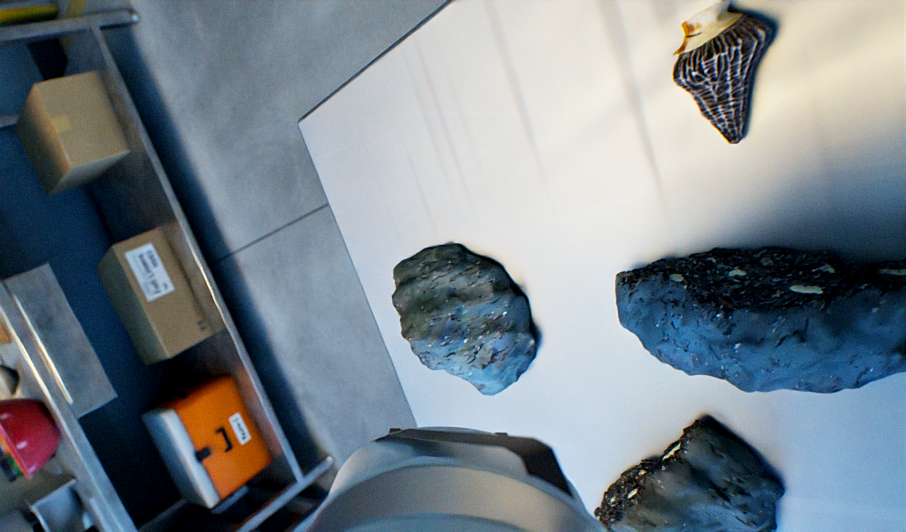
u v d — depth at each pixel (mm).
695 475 246
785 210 200
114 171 2051
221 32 1534
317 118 354
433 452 145
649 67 211
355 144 339
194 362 2303
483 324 300
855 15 167
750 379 215
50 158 1876
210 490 1985
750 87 192
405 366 397
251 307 2099
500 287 295
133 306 1969
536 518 96
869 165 179
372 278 382
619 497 281
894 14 162
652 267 234
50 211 2267
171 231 1918
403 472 115
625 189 237
